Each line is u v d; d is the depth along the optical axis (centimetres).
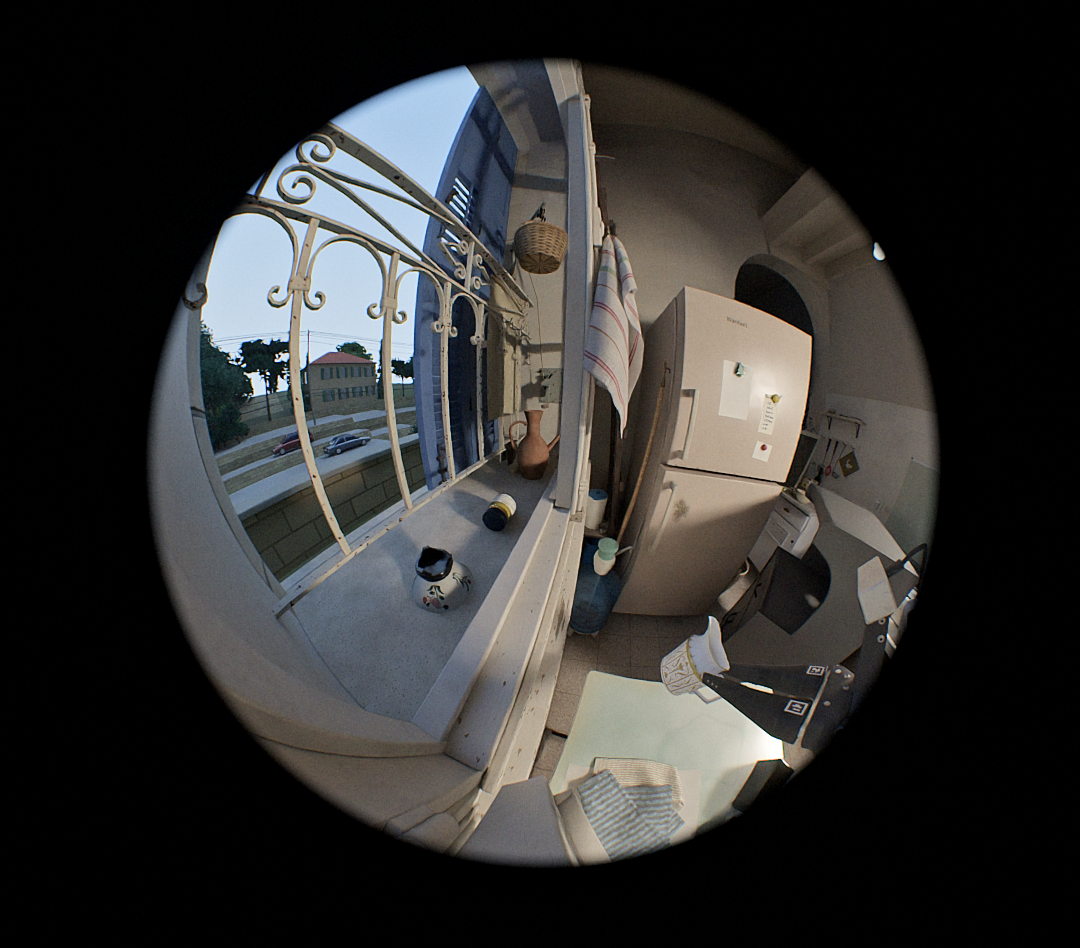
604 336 28.7
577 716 22.6
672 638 85.3
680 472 68.0
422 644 18.7
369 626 18.3
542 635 22.7
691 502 69.8
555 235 41.8
